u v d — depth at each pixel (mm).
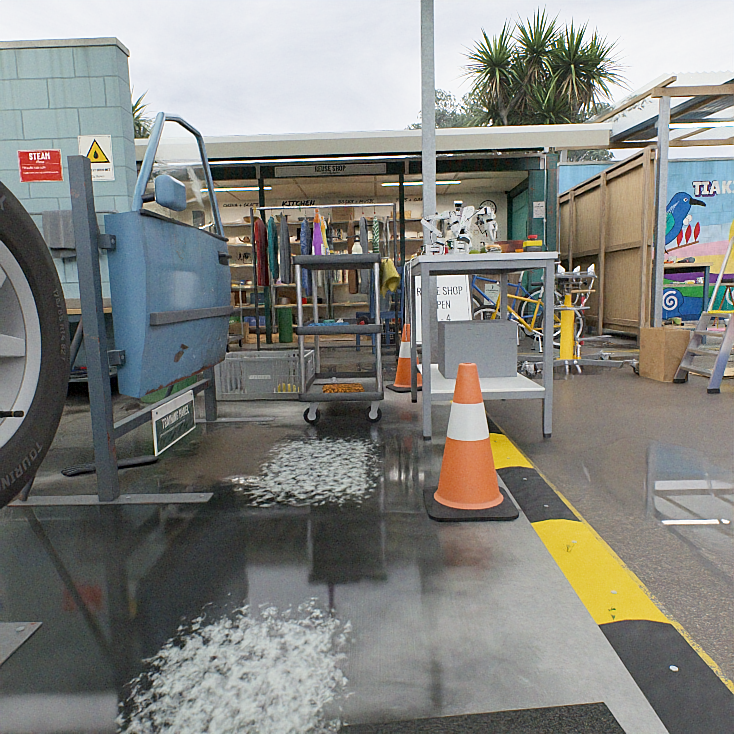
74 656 1075
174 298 2090
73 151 3942
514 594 1249
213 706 933
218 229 2844
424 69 3883
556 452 2314
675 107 6964
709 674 973
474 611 1187
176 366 2192
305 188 9030
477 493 1680
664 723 870
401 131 5298
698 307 9224
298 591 1284
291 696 951
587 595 1231
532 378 4223
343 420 2995
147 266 1863
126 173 3960
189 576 1367
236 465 2250
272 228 5499
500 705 918
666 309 9237
